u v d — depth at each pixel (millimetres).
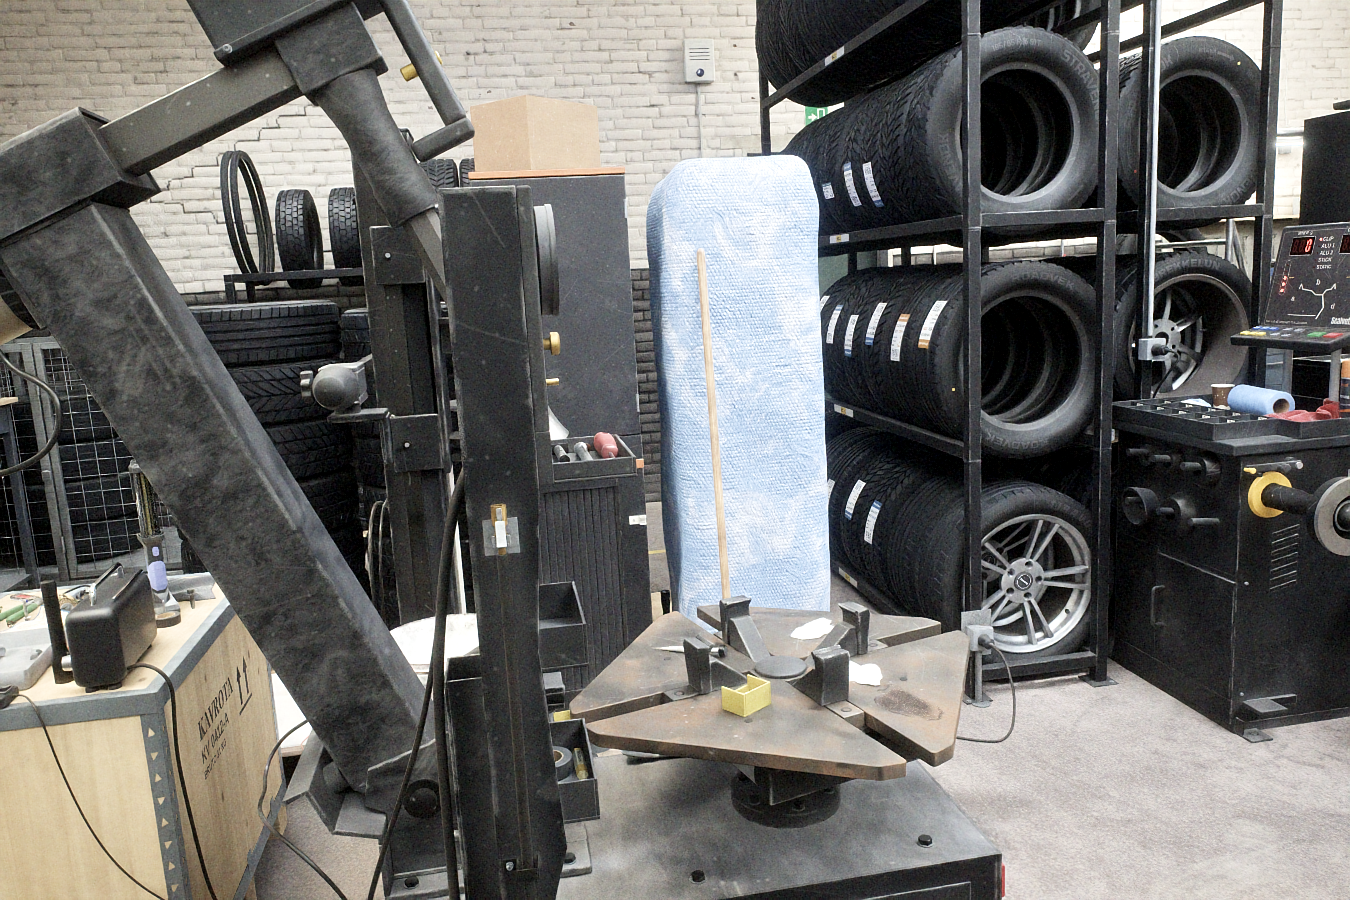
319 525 1390
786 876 1346
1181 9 6309
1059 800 2554
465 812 1139
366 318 3388
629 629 2897
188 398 1239
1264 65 3271
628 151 5839
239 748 2254
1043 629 3281
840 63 3912
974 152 2878
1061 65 3015
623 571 2867
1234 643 2803
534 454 1023
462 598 2037
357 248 5082
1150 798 2539
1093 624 3218
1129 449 3063
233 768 2196
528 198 982
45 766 1753
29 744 1743
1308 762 2672
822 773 1224
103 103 5308
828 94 4461
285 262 5050
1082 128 3076
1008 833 2420
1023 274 3042
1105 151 2951
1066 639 3269
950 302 3058
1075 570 3244
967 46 2827
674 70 5808
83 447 4936
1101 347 3051
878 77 4080
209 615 2176
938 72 2993
